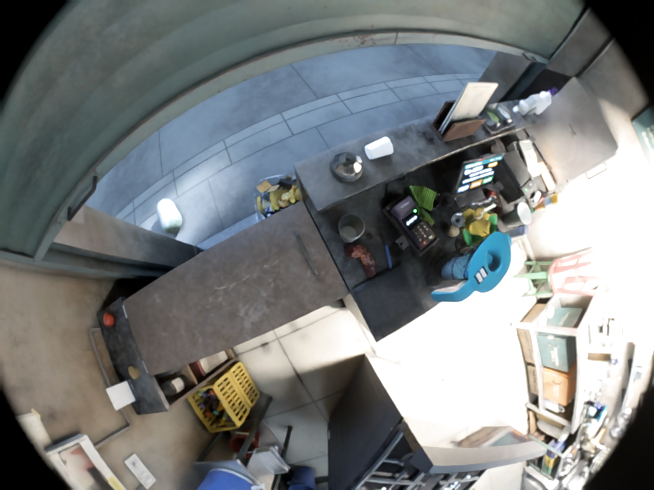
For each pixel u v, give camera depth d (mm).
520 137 824
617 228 517
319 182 536
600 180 587
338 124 1848
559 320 1058
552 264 1138
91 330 562
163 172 1781
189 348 643
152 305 668
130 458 331
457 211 734
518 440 412
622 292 455
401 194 744
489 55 2317
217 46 249
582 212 843
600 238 705
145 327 650
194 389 836
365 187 534
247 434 971
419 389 995
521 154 721
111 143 274
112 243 711
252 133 1836
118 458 278
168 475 432
